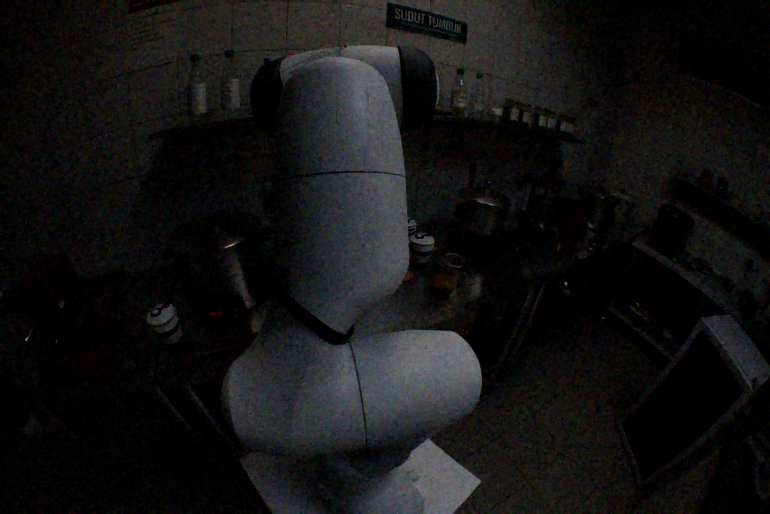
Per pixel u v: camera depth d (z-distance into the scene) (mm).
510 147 1465
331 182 177
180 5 572
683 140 1266
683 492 370
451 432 1245
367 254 187
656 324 1559
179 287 907
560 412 1275
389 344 244
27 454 471
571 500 811
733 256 988
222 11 656
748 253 839
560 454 1049
